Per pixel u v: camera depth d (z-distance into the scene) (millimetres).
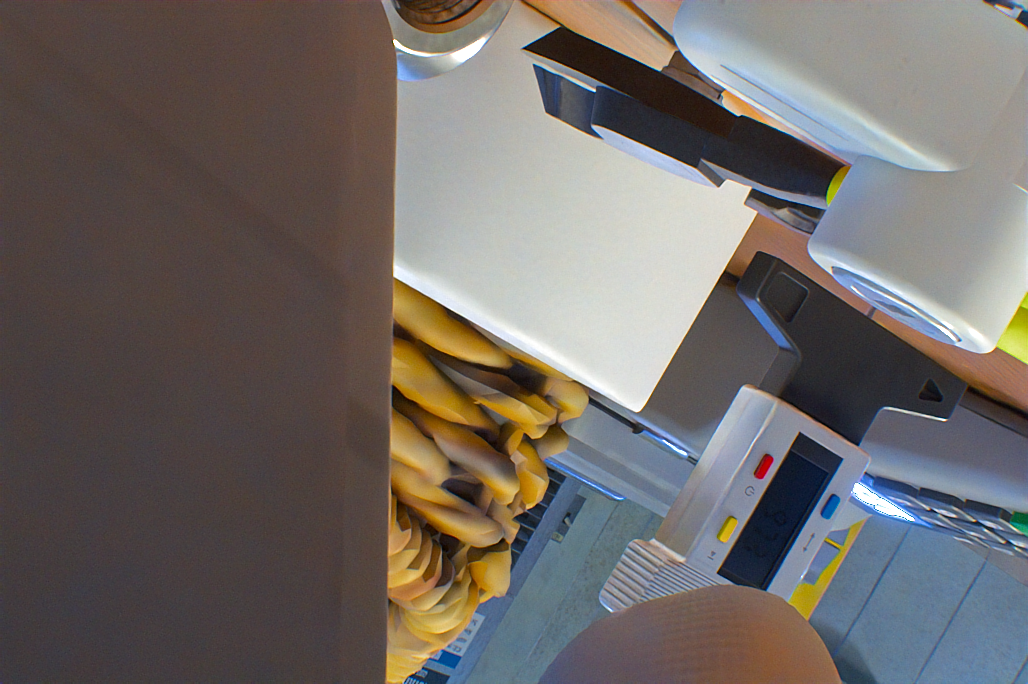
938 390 511
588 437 946
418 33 300
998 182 204
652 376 469
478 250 419
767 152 347
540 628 5045
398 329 690
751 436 492
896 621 4770
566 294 432
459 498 717
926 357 507
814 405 498
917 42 204
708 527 490
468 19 305
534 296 427
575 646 143
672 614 140
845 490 502
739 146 349
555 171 422
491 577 736
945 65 204
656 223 440
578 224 428
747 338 684
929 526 692
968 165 204
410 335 693
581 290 434
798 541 500
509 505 750
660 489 999
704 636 137
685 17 209
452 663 3783
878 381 503
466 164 415
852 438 504
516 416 719
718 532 491
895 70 204
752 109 397
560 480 3797
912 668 4716
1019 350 376
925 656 4710
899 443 629
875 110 204
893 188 206
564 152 422
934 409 511
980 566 4713
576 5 388
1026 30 204
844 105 204
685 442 688
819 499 500
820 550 1116
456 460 712
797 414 493
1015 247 206
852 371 500
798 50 203
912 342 601
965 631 4680
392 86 50
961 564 4735
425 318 688
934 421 624
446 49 304
